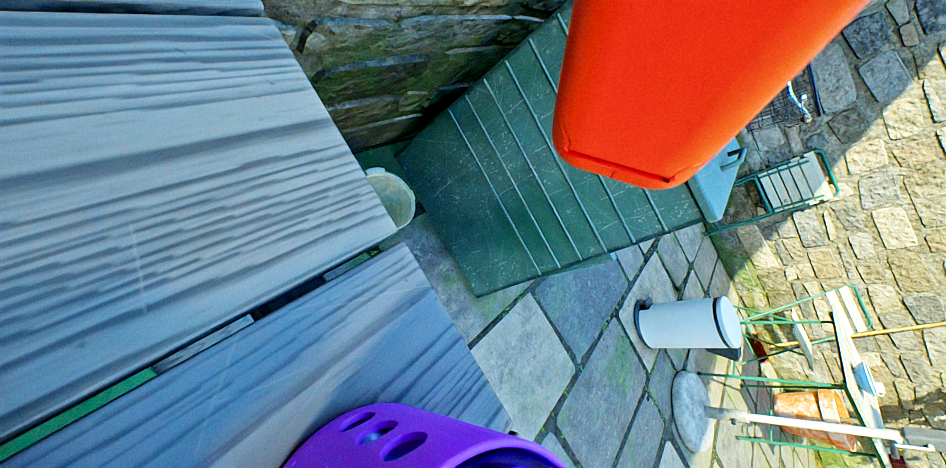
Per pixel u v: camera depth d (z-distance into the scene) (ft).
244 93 0.404
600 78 0.168
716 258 10.253
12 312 0.256
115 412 0.275
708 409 6.242
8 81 0.287
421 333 0.464
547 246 3.032
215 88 0.385
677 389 6.288
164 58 0.362
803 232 8.889
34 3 0.316
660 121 0.176
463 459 0.208
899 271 8.058
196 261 0.333
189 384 0.306
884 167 7.496
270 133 0.410
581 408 4.664
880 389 6.485
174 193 0.337
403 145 3.961
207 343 1.813
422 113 3.601
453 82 3.163
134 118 0.333
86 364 0.272
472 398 0.487
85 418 0.265
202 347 1.796
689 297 8.120
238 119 0.392
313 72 1.961
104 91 0.324
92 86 0.320
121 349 0.286
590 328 5.291
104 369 0.277
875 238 8.091
